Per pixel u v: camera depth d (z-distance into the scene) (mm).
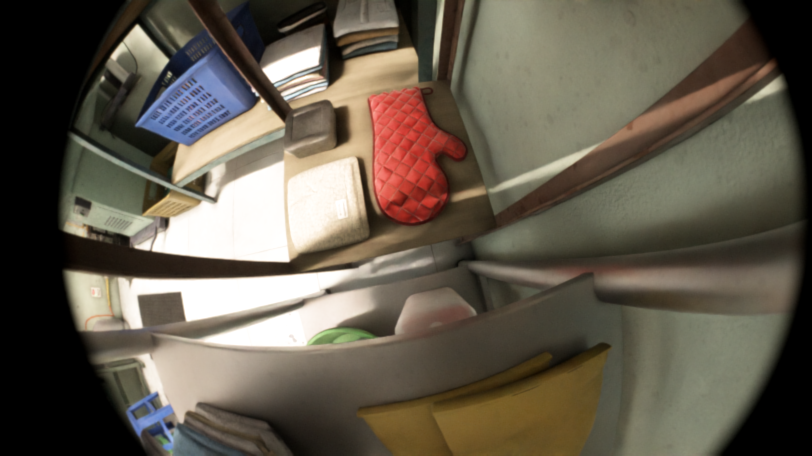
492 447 70
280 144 729
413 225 320
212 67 260
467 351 98
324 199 316
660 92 72
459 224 339
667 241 92
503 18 198
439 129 352
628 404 103
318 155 353
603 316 104
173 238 592
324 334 363
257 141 469
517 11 168
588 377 81
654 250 104
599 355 83
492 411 76
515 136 279
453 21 267
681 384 53
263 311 300
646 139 77
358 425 82
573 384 79
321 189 319
